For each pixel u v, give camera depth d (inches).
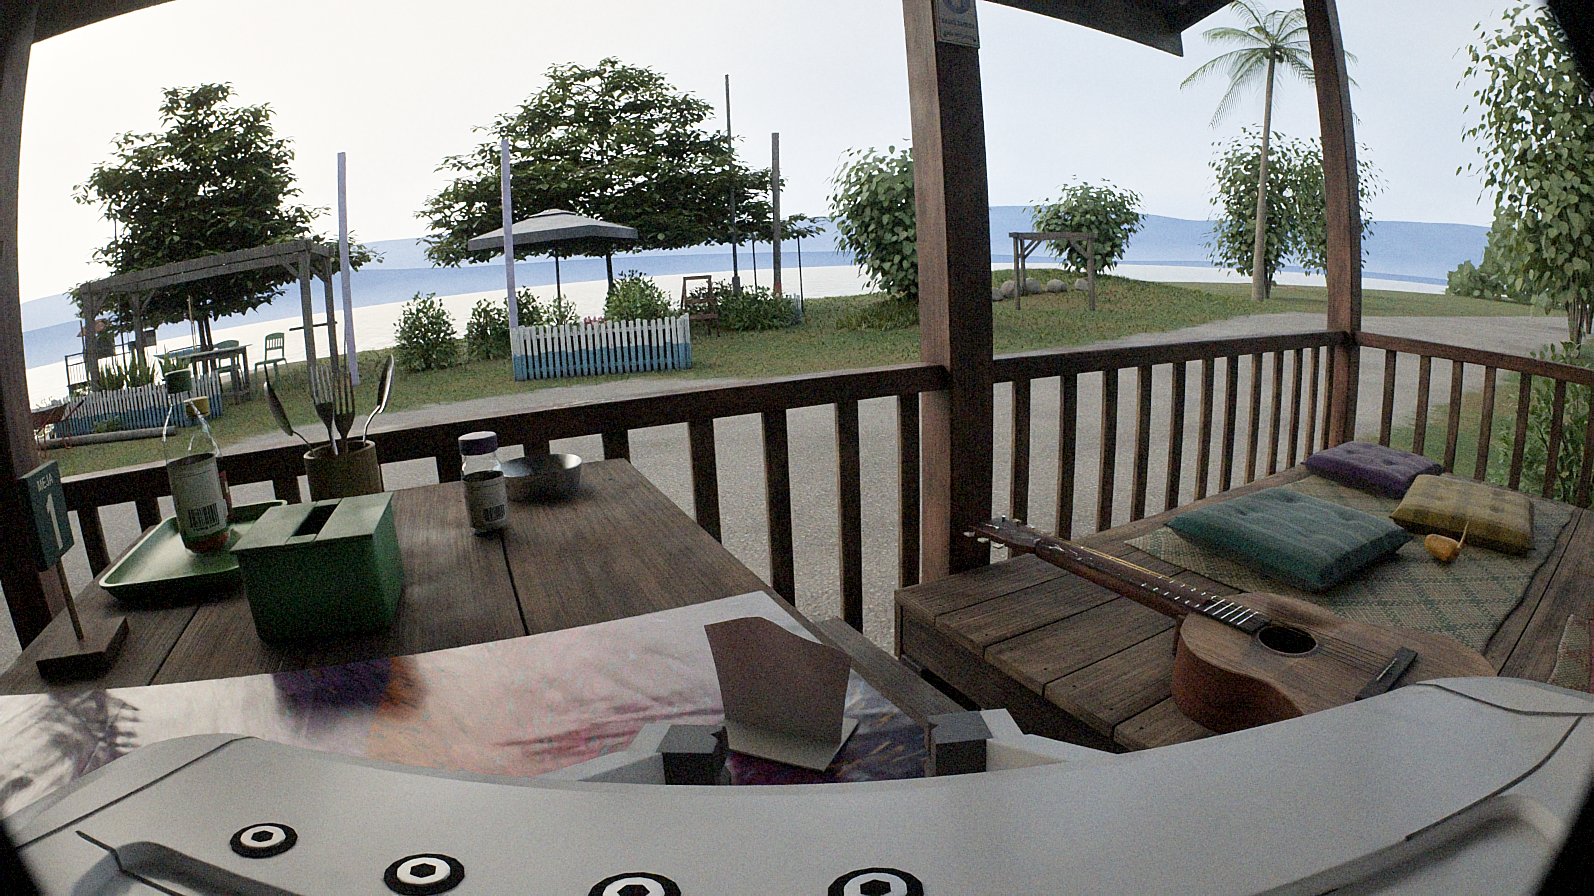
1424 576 43.91
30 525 14.51
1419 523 51.10
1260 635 39.21
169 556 25.78
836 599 92.02
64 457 209.53
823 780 14.03
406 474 161.84
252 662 17.98
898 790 3.13
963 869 2.40
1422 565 45.76
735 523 121.80
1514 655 30.78
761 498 134.42
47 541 15.26
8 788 9.51
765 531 117.48
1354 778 2.36
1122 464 142.96
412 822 2.75
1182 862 2.16
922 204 53.34
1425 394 71.57
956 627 47.19
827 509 126.64
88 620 19.13
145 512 33.97
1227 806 2.47
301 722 15.25
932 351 55.06
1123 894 2.06
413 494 35.53
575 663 18.98
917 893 2.27
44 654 15.15
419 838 2.62
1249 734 3.11
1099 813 2.66
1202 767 2.86
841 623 47.13
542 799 3.10
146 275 265.00
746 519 123.52
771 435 50.29
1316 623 34.25
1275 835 2.15
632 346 312.36
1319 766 2.56
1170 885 2.04
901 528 56.07
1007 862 2.41
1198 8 101.27
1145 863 2.22
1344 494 64.40
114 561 25.16
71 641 16.34
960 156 50.68
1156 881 2.08
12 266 27.81
